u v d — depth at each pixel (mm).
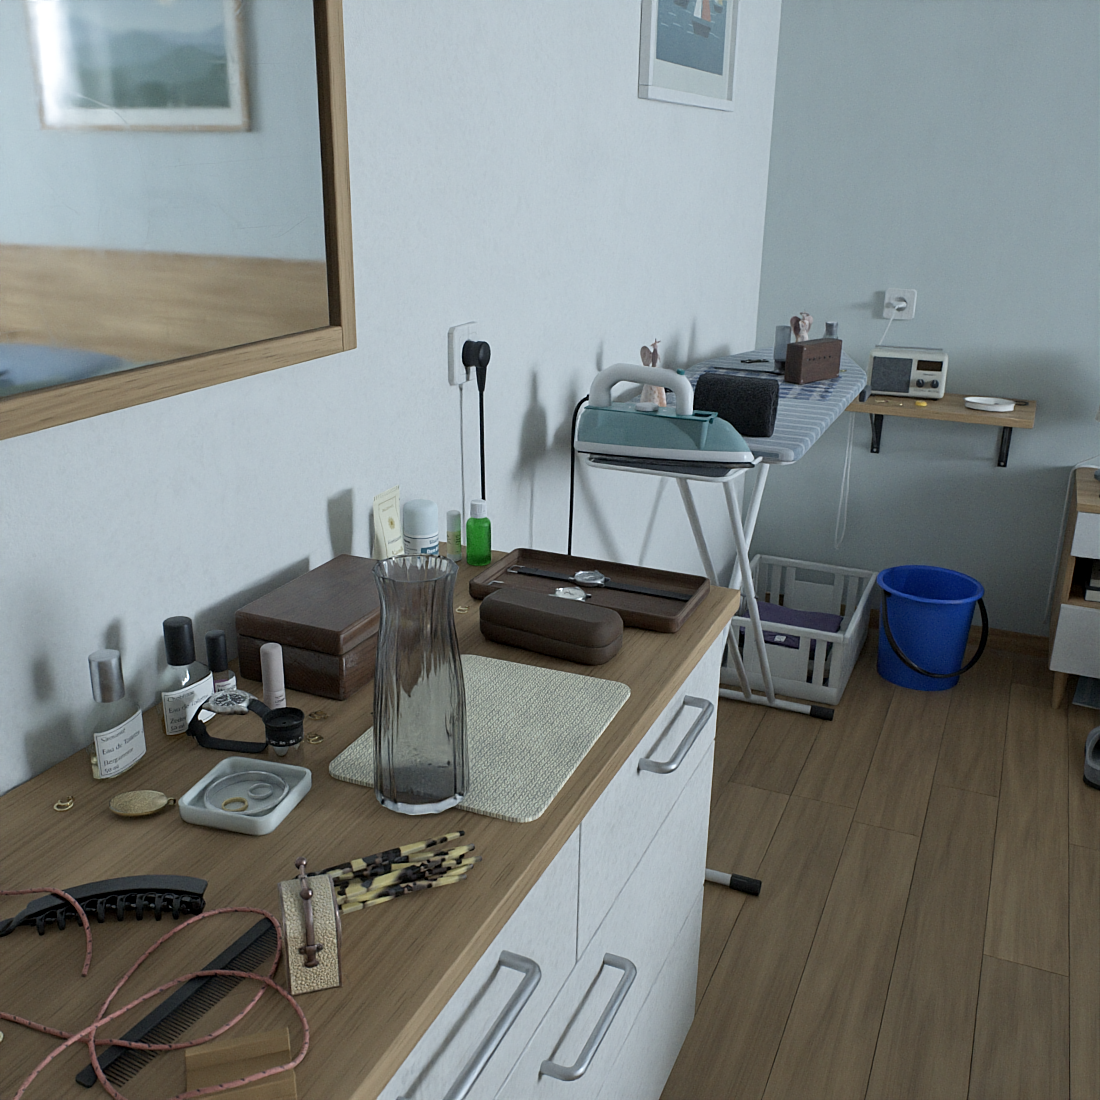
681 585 1409
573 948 1047
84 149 913
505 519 1815
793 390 2245
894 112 2910
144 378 999
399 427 1463
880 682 2995
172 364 1030
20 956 756
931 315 3023
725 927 2030
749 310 3120
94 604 1014
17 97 848
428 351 1503
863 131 2953
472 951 779
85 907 790
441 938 779
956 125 2861
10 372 879
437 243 1483
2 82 834
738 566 2383
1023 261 2893
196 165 1033
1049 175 2811
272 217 1144
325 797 948
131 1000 718
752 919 2053
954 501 3148
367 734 1043
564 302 1906
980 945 1993
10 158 850
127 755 973
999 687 2976
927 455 3140
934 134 2887
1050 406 2972
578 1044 1110
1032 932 2029
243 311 1124
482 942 794
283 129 1139
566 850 986
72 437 961
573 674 1170
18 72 845
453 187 1499
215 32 1030
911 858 2239
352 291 1278
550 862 903
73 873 843
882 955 1964
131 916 797
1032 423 2752
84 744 1028
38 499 938
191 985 727
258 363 1143
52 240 897
